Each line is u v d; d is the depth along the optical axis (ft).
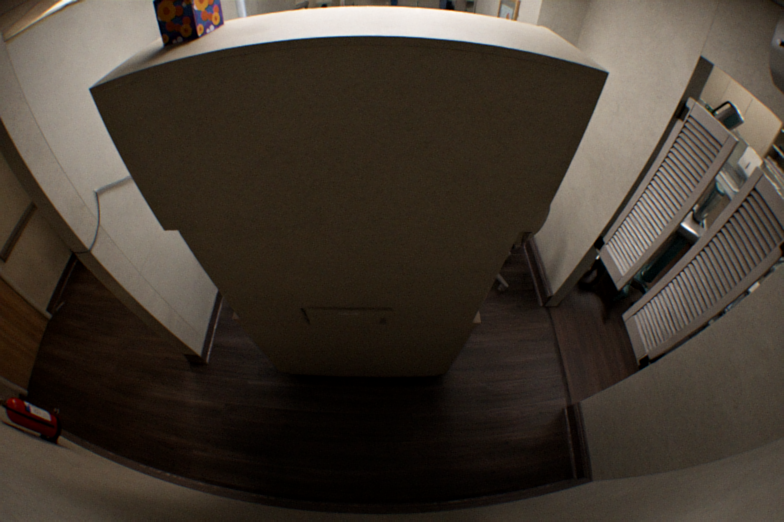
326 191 2.374
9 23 1.668
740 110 6.222
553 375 6.612
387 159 2.156
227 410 5.830
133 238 4.118
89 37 2.264
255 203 2.435
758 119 5.472
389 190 2.386
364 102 1.800
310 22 1.706
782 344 1.572
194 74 1.514
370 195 2.422
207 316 6.665
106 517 1.282
